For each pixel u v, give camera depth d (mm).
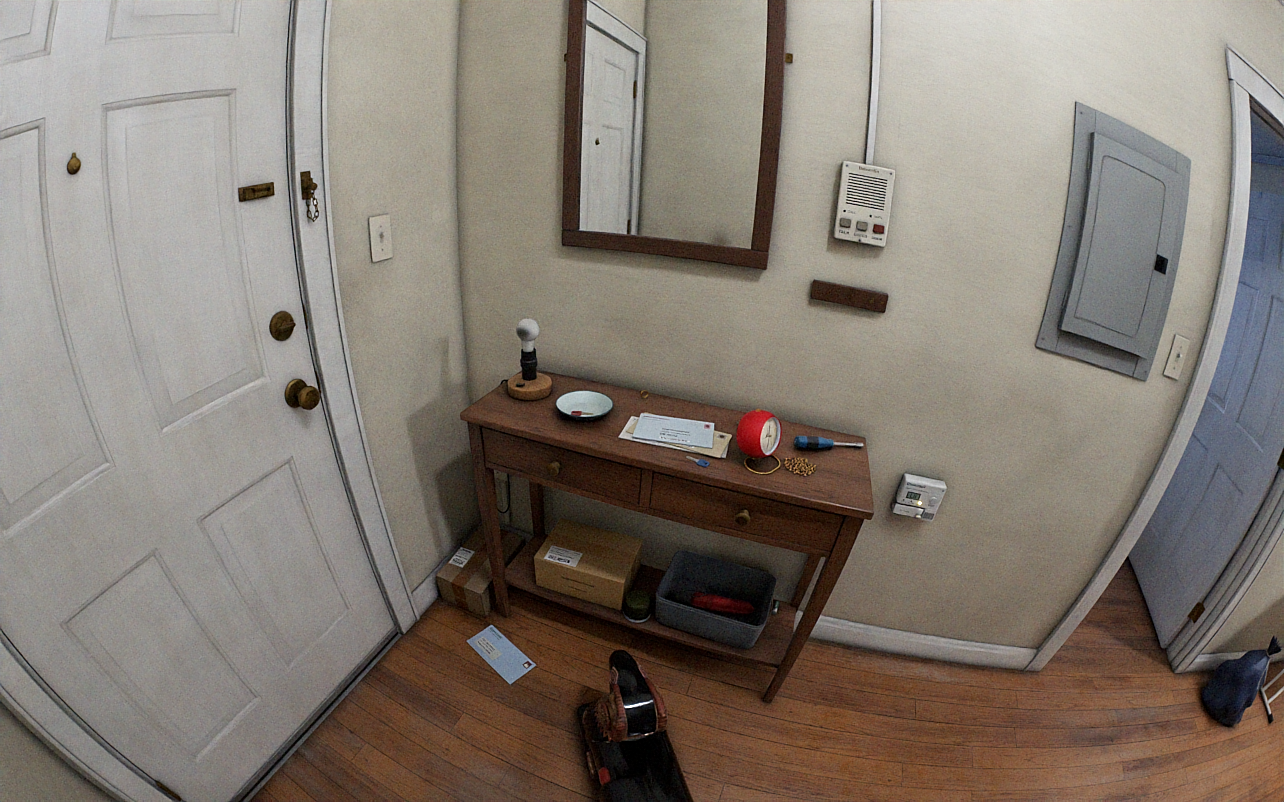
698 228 1095
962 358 975
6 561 317
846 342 1081
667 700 1277
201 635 738
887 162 877
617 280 1242
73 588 450
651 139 1043
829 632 1432
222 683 774
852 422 1152
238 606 836
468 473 1686
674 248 1126
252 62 611
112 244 487
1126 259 673
